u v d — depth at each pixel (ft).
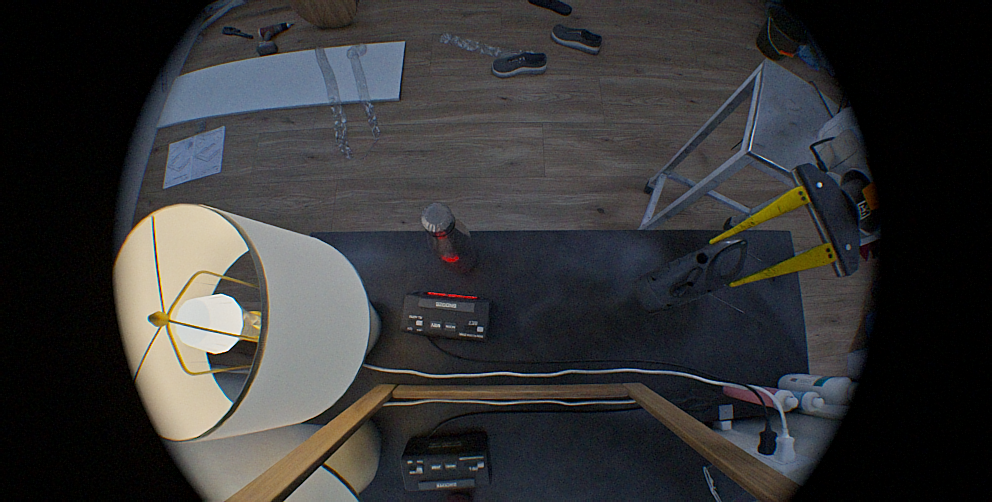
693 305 2.126
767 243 2.215
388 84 5.601
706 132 3.500
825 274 4.843
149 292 1.030
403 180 5.261
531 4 6.093
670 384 2.017
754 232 2.234
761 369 2.022
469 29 5.952
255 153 5.424
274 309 0.834
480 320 1.908
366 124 5.504
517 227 5.067
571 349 2.074
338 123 5.520
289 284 0.919
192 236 1.094
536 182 5.231
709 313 2.112
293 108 5.616
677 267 1.147
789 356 2.035
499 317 2.123
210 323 0.902
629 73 5.698
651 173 5.250
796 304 2.114
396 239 2.247
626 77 5.677
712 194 4.453
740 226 1.067
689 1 6.157
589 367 2.049
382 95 5.550
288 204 5.195
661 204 5.130
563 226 5.063
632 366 2.046
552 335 2.095
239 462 1.411
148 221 0.876
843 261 0.931
